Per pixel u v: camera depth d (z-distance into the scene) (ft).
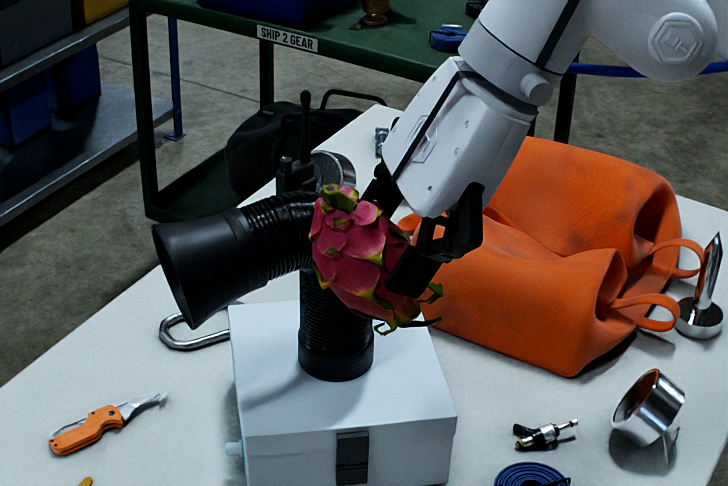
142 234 10.319
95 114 11.555
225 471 3.657
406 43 7.666
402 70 7.223
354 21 7.987
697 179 11.607
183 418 3.869
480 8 8.085
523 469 3.597
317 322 3.437
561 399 4.028
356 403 3.467
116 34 14.447
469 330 4.265
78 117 11.491
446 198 2.535
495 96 2.504
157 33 14.480
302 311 3.480
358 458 3.422
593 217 4.695
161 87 13.043
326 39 7.428
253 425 3.362
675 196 4.871
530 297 4.126
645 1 2.345
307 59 13.827
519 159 4.928
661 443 3.833
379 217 2.683
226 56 13.854
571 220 4.777
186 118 12.362
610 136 12.355
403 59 7.181
